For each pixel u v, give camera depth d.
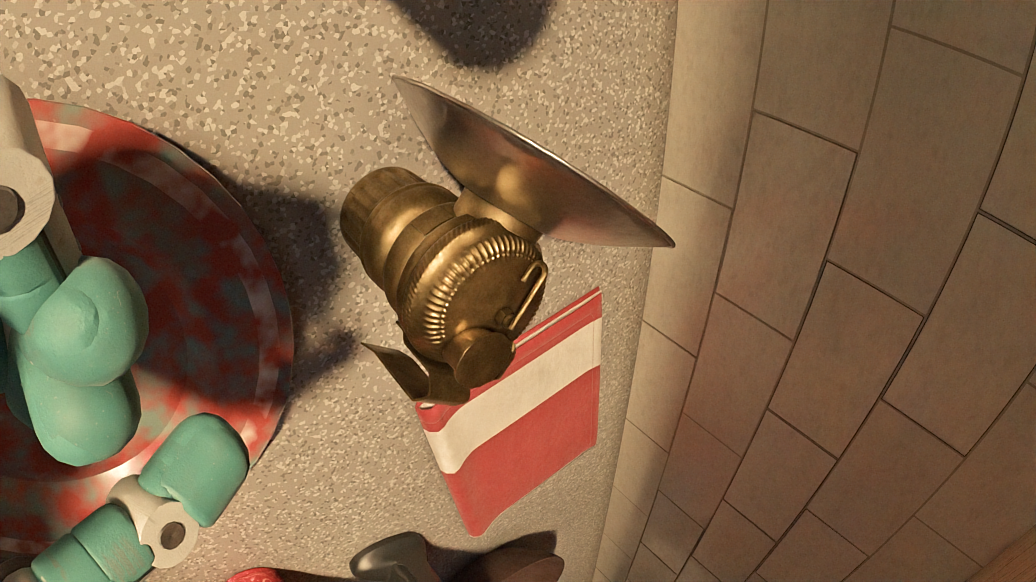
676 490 0.561
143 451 0.221
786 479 0.413
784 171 0.310
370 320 0.288
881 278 0.281
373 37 0.210
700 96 0.337
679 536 0.595
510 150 0.153
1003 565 0.231
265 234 0.224
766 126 0.307
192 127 0.180
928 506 0.297
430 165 0.264
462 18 0.232
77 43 0.134
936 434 0.279
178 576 0.277
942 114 0.213
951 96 0.205
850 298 0.305
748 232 0.354
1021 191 0.192
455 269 0.182
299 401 0.282
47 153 0.133
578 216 0.170
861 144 0.260
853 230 0.286
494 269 0.189
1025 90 0.171
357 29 0.204
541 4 0.254
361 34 0.206
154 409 0.217
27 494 0.178
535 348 0.388
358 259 0.264
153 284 0.193
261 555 0.319
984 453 0.251
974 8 0.175
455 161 0.179
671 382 0.493
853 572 0.378
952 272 0.240
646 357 0.509
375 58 0.216
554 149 0.313
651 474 0.590
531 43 0.263
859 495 0.350
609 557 0.798
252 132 0.198
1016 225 0.200
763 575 0.488
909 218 0.252
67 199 0.146
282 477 0.300
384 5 0.205
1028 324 0.208
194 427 0.102
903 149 0.240
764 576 0.487
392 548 0.400
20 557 0.066
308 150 0.218
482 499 0.454
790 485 0.411
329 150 0.225
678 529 0.591
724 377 0.431
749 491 0.459
